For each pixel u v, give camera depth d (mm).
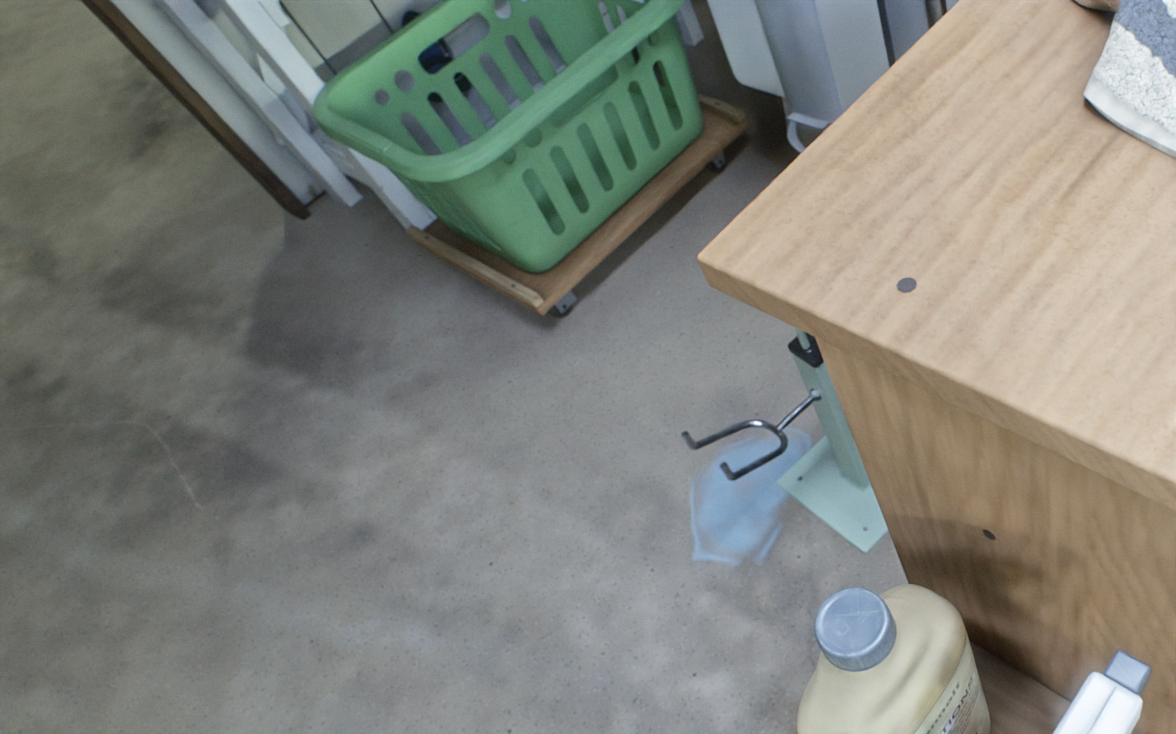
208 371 1665
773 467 1366
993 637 631
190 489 1514
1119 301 331
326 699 1265
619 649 1241
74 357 1742
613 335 1564
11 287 1893
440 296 1683
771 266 367
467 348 1598
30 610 1425
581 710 1201
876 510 1293
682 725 1170
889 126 404
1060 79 404
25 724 1314
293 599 1364
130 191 2022
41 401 1687
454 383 1557
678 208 1718
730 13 1312
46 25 2533
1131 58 377
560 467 1425
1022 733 633
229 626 1354
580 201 1621
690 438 1047
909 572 629
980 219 364
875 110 411
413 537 1394
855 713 426
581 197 1627
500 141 1293
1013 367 322
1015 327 332
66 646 1378
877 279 355
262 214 1903
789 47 1272
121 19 1500
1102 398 309
